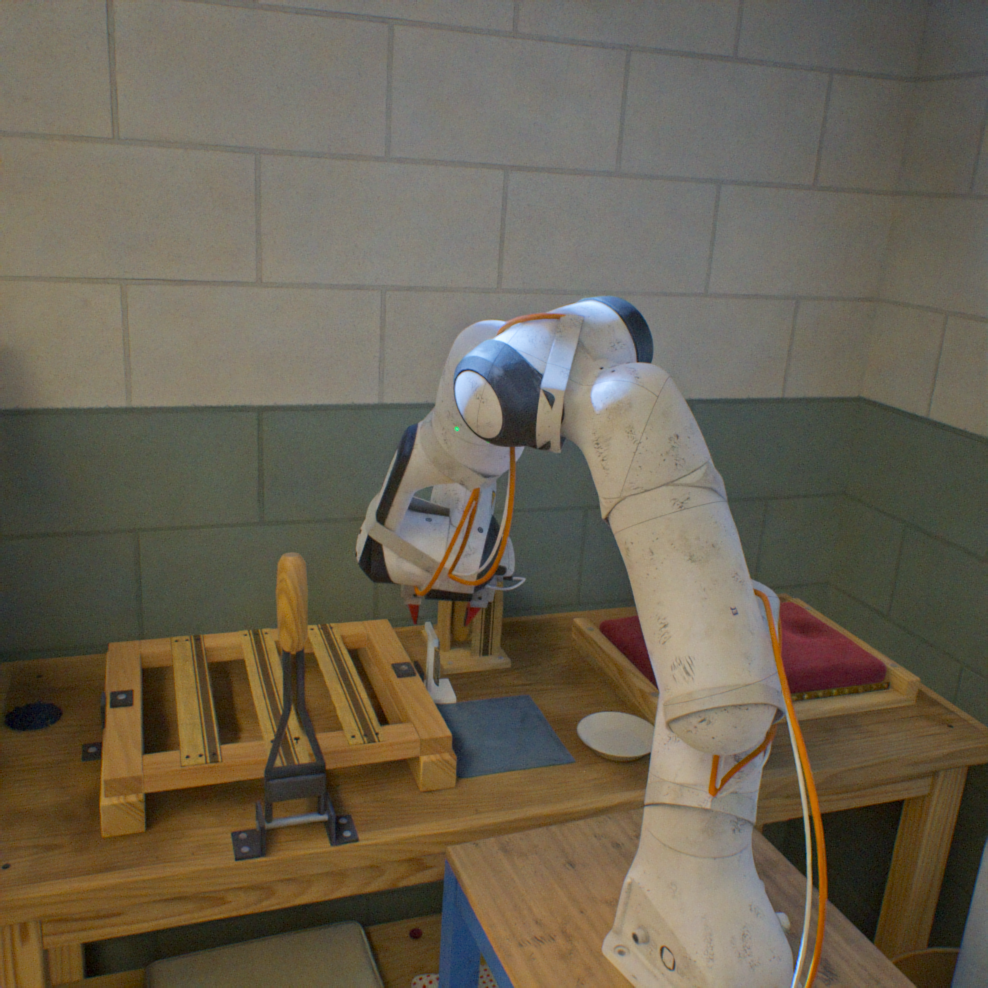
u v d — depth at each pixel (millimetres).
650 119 1722
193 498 1666
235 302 1592
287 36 1500
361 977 1706
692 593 900
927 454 1878
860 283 1961
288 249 1594
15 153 1433
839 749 1522
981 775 1788
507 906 1105
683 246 1814
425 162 1622
